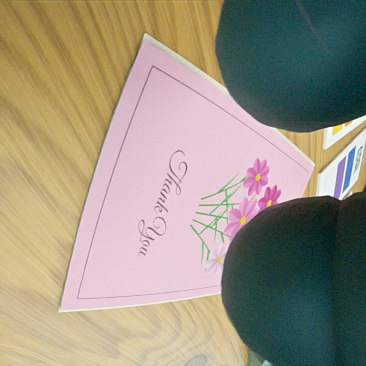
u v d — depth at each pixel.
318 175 0.165
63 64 0.054
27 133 0.056
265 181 0.121
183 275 0.110
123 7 0.057
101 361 0.104
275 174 0.124
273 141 0.113
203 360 0.176
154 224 0.089
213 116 0.086
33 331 0.077
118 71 0.063
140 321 0.109
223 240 0.118
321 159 0.161
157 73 0.067
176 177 0.087
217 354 0.189
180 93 0.075
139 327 0.111
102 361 0.105
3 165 0.055
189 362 0.162
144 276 0.096
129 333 0.108
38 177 0.061
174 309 0.121
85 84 0.059
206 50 0.076
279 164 0.123
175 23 0.066
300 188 0.150
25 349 0.077
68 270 0.075
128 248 0.086
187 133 0.082
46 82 0.054
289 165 0.130
